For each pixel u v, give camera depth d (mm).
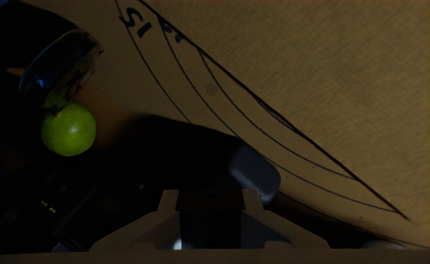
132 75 344
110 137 464
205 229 99
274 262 59
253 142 319
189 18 253
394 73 205
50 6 336
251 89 269
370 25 193
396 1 180
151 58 312
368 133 243
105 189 1724
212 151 364
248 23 231
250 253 63
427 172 241
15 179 2589
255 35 234
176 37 279
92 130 423
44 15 350
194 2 242
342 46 209
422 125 219
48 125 395
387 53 199
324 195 319
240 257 61
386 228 307
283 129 288
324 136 265
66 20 338
